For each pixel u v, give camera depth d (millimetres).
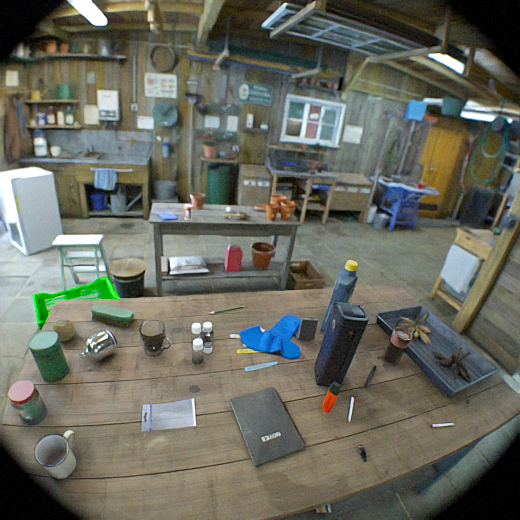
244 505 581
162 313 1155
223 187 4311
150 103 3851
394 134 5030
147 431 713
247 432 739
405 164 5397
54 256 2890
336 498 611
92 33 3224
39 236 2871
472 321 2450
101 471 597
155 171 4321
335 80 4320
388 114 4808
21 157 3338
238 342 1061
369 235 4672
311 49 4011
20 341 1813
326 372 882
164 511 545
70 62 3319
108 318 1073
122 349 956
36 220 2789
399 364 1044
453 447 737
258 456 682
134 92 3711
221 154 4161
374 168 5268
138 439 689
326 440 751
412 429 795
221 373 924
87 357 899
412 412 852
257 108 4254
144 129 3996
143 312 1145
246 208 2576
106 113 3594
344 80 4320
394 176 4932
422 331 1212
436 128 5204
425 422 818
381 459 706
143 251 3242
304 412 827
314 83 4222
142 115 3899
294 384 918
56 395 753
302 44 3949
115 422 719
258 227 2293
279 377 937
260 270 2651
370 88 4514
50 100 3312
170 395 824
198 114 4090
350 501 1031
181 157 4322
